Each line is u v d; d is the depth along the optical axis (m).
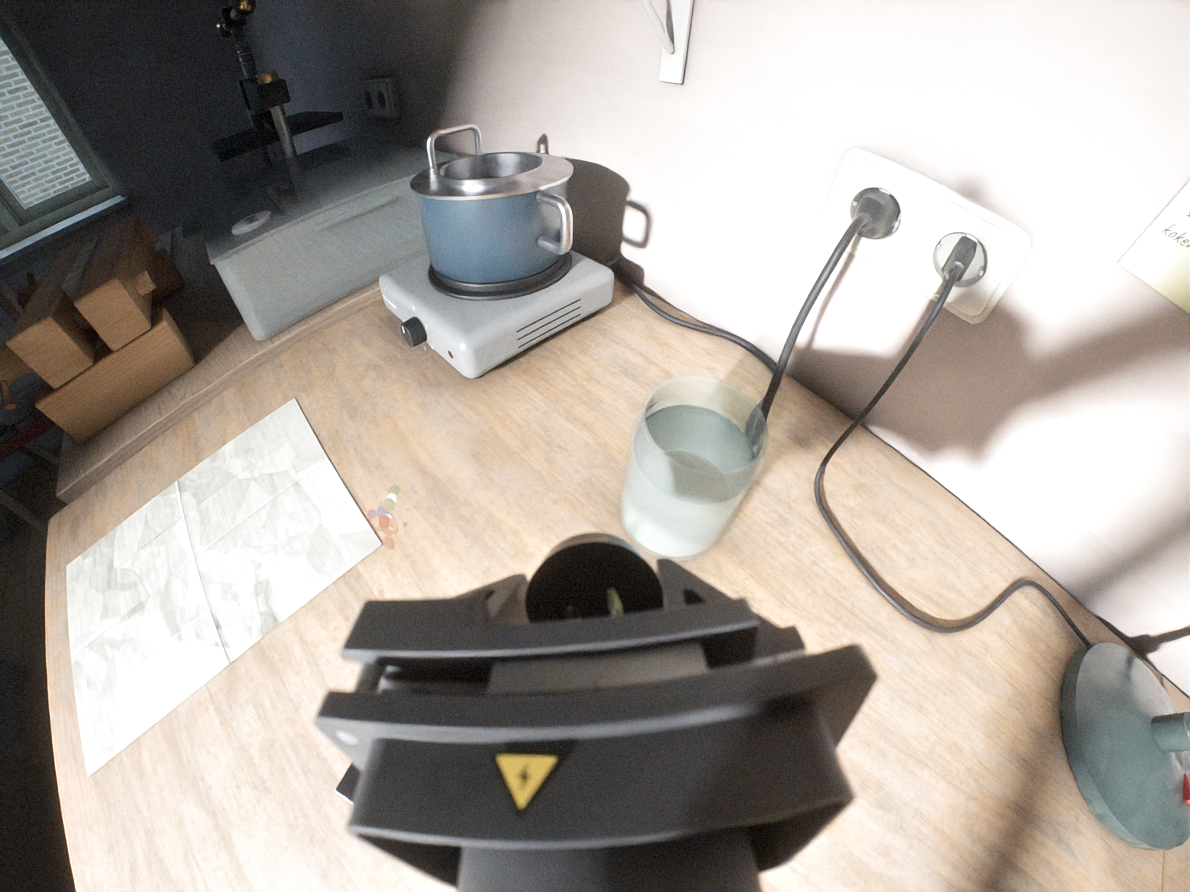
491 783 0.054
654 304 0.452
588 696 0.065
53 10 0.552
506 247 0.335
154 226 1.214
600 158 0.415
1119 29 0.094
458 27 0.401
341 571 0.263
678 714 0.060
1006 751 0.193
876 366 0.339
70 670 0.177
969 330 0.257
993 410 0.271
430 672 0.082
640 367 0.404
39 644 0.756
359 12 0.495
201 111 1.092
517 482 0.319
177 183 1.192
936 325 0.276
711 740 0.058
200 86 1.028
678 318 0.446
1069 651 0.233
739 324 0.429
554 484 0.319
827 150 0.259
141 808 0.141
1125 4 0.087
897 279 0.281
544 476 0.323
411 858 0.059
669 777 0.053
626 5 0.271
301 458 0.317
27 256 0.855
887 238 0.254
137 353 0.319
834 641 0.252
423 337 0.373
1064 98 0.129
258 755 0.180
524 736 0.061
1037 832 0.155
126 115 0.890
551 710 0.063
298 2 0.596
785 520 0.310
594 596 0.118
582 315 0.421
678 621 0.078
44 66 0.617
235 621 0.228
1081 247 0.165
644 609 0.120
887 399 0.348
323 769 0.184
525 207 0.313
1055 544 0.268
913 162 0.219
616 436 0.351
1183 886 0.113
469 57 0.427
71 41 0.633
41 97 0.709
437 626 0.082
